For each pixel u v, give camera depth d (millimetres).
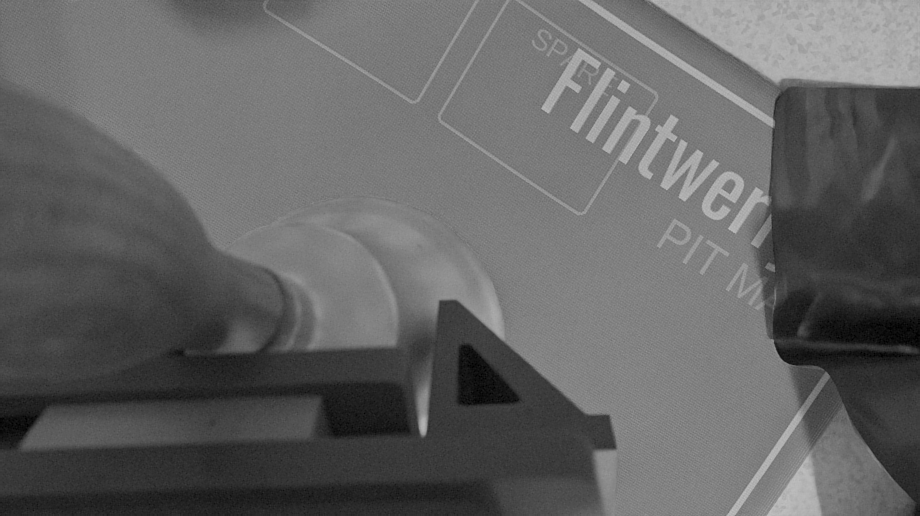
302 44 292
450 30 291
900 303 277
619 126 295
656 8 290
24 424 109
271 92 293
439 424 122
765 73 295
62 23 291
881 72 295
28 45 292
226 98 294
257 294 105
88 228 58
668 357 304
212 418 97
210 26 291
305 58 292
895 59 295
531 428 120
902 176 292
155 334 73
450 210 298
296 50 292
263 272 113
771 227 299
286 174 297
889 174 293
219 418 97
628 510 310
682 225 299
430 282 170
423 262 174
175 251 71
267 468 86
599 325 303
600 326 303
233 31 291
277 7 290
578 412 122
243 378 100
